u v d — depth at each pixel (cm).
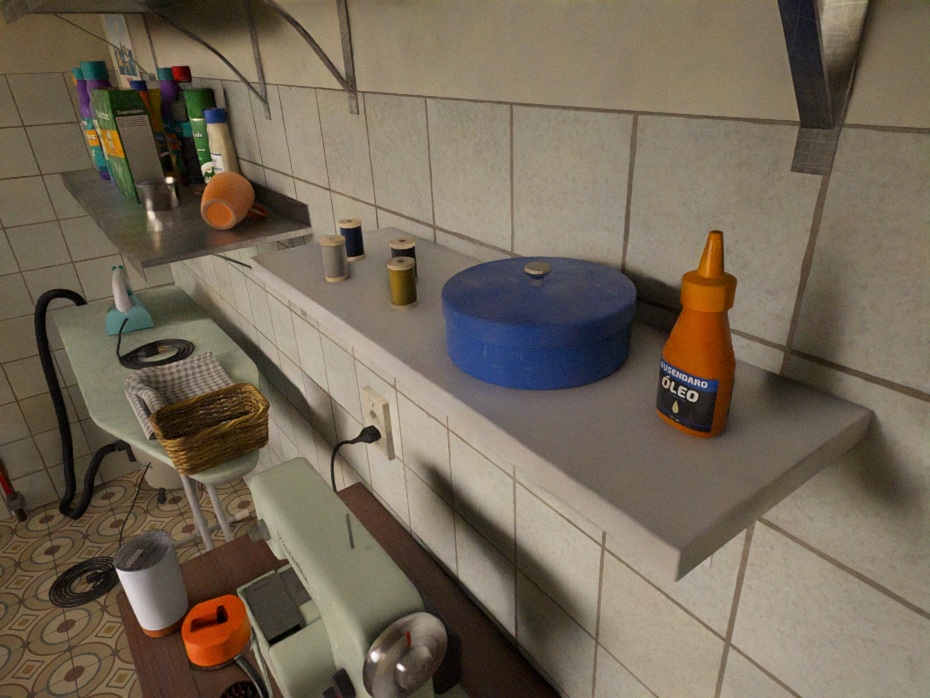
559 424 39.9
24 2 109.6
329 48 84.9
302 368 139.3
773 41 38.7
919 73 33.4
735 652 56.6
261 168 121.2
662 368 38.5
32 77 196.6
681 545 30.2
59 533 226.8
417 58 69.2
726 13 40.5
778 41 38.4
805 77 35.2
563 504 71.7
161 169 130.5
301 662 83.3
